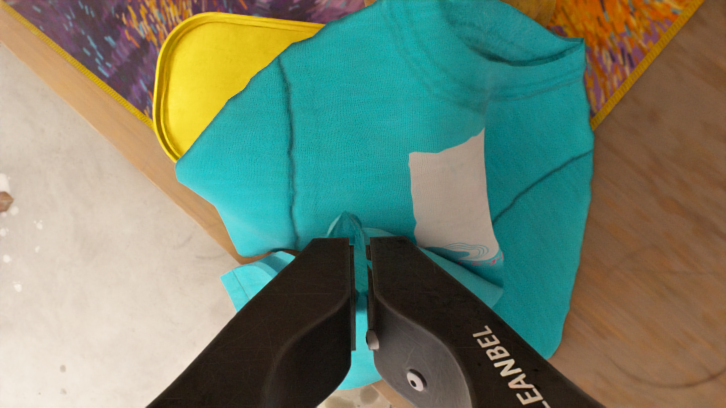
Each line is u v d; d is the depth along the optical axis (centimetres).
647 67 22.6
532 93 21.3
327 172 16.5
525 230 23.7
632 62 22.6
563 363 24.7
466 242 18.5
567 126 22.4
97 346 136.1
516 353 8.2
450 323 8.9
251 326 8.8
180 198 27.7
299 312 9.2
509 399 7.4
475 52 16.9
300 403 9.5
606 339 24.2
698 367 23.5
